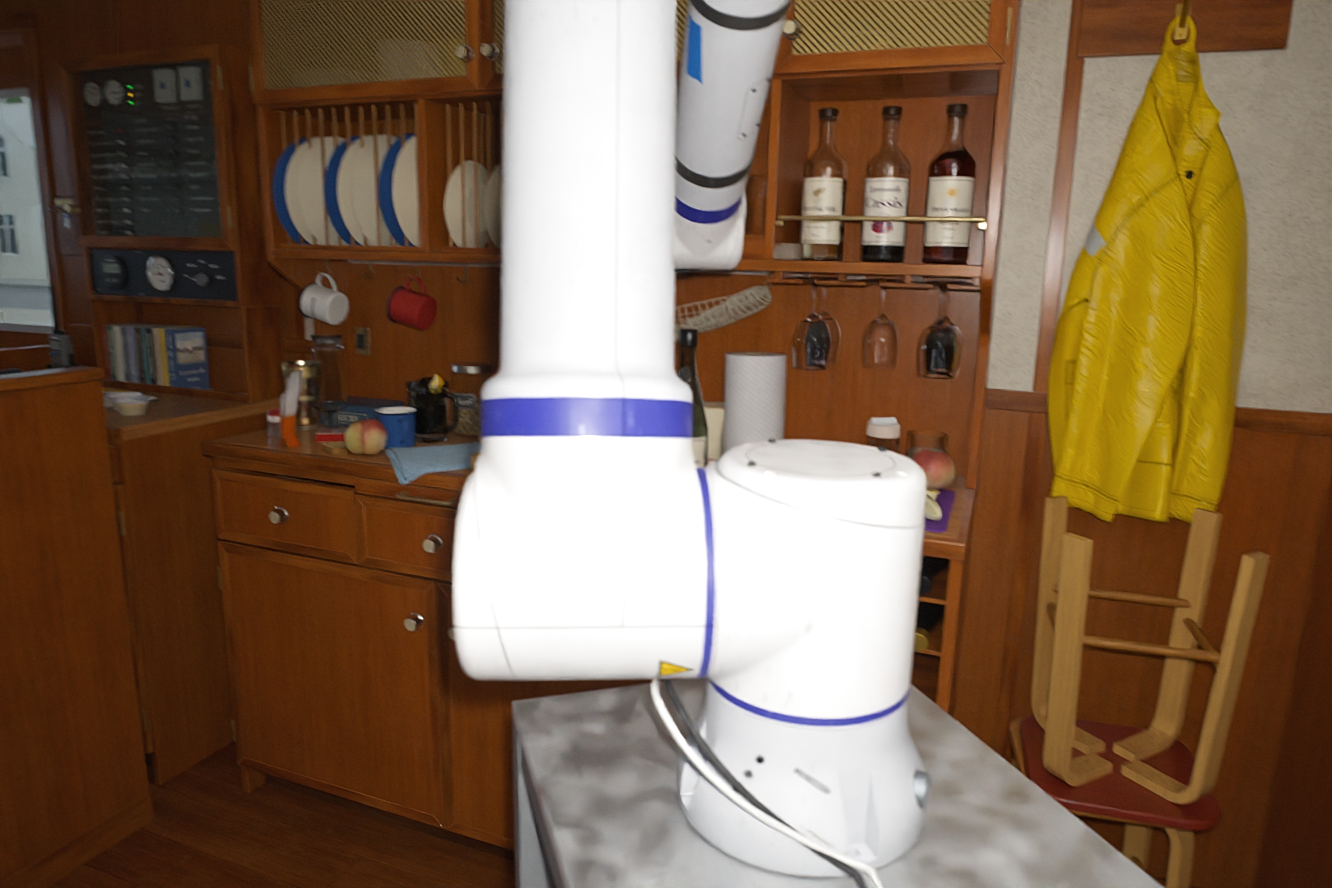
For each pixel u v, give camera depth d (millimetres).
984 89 1573
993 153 1429
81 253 2605
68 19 2495
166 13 2355
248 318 2271
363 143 1914
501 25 1699
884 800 631
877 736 631
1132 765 1460
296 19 1874
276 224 2034
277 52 1908
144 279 2375
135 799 1967
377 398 2290
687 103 947
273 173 2010
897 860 640
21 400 1656
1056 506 1550
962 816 692
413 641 1809
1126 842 1661
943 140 1672
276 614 1945
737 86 899
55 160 2618
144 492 2028
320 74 1907
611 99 604
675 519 603
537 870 865
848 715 617
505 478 604
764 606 595
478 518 593
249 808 2063
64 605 1773
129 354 2463
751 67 879
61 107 2568
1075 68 1585
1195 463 1555
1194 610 1509
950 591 1396
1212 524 1478
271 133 1993
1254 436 1589
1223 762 1707
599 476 586
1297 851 1515
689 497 617
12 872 1718
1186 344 1512
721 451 1857
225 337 2471
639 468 597
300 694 1963
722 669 624
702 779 663
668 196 640
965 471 1768
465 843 1950
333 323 2092
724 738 657
